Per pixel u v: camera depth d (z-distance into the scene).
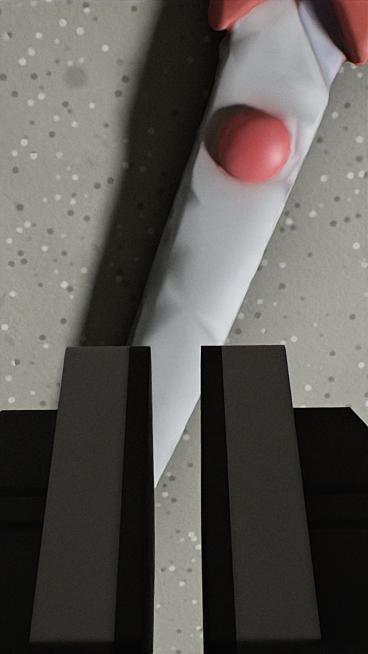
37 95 0.213
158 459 0.231
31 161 0.217
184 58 0.213
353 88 0.217
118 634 0.087
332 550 0.099
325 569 0.098
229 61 0.206
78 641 0.086
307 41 0.206
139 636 0.086
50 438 0.111
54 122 0.215
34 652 0.084
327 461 0.109
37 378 0.232
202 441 0.111
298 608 0.088
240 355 0.114
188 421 0.238
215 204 0.214
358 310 0.232
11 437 0.112
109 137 0.217
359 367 0.236
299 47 0.206
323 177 0.222
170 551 0.248
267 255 0.227
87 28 0.210
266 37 0.205
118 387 0.110
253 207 0.215
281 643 0.086
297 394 0.237
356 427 0.112
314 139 0.220
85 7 0.209
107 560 0.093
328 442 0.111
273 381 0.111
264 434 0.105
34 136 0.216
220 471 0.101
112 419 0.106
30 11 0.208
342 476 0.107
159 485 0.242
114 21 0.210
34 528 0.102
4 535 0.101
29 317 0.228
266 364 0.113
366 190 0.224
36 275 0.225
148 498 0.106
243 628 0.087
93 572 0.091
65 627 0.087
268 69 0.207
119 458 0.102
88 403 0.108
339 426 0.113
